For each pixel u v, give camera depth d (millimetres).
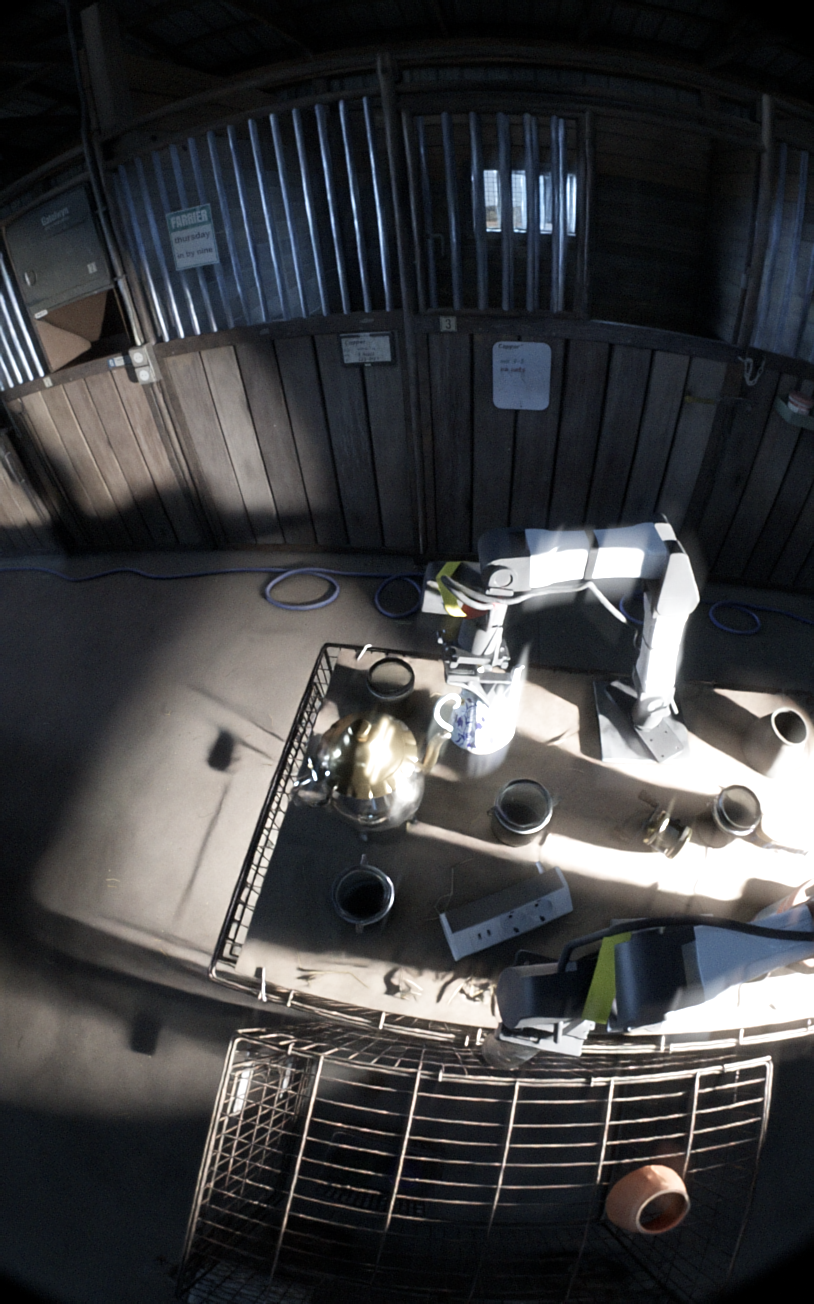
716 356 1368
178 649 2269
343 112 1006
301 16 1802
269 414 2037
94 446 2286
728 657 1917
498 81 839
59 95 2007
